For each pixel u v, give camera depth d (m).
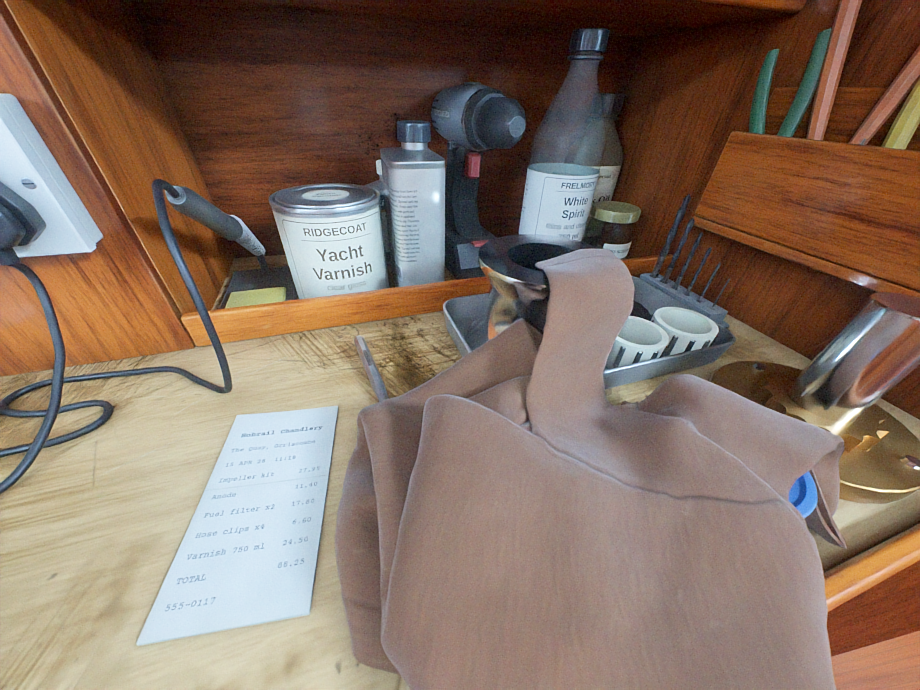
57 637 0.155
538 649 0.123
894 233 0.249
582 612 0.132
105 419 0.251
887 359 0.202
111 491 0.211
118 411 0.261
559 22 0.368
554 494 0.169
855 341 0.211
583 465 0.186
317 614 0.164
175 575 0.174
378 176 0.481
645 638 0.127
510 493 0.162
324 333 0.350
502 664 0.119
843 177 0.268
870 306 0.205
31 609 0.163
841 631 0.353
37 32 0.204
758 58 0.332
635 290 0.409
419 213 0.337
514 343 0.248
